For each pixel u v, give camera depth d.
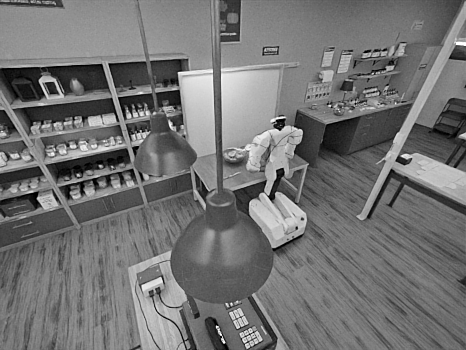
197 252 0.464
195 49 2.775
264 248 0.516
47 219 2.671
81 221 2.889
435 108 5.604
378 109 4.163
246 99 2.935
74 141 2.538
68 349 1.890
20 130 2.121
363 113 3.992
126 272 2.445
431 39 4.968
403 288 2.350
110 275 2.414
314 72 3.869
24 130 2.135
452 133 5.448
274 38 3.198
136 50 2.492
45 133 2.238
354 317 2.114
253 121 3.173
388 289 2.338
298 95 3.964
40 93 2.288
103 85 2.502
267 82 2.948
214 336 0.961
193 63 2.849
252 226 0.516
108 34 2.311
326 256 2.646
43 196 2.549
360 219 3.135
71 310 2.131
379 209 3.306
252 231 0.503
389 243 2.813
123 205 3.063
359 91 4.713
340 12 3.502
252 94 2.938
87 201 2.790
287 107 3.986
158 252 2.657
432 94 5.582
